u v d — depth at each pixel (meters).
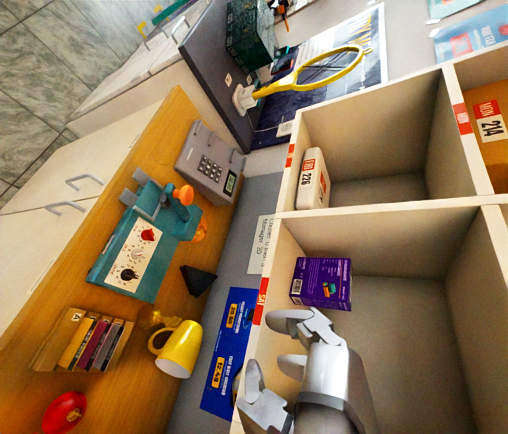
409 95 0.461
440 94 0.424
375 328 0.479
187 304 0.643
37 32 1.126
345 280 0.389
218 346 0.616
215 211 0.771
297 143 0.503
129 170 0.514
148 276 0.509
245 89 0.946
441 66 0.415
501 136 0.352
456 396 0.386
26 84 1.076
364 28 1.112
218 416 0.529
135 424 0.502
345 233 0.397
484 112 0.380
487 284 0.271
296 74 0.857
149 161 0.559
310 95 1.031
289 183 0.446
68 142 1.194
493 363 0.275
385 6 1.160
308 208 0.442
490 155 0.347
